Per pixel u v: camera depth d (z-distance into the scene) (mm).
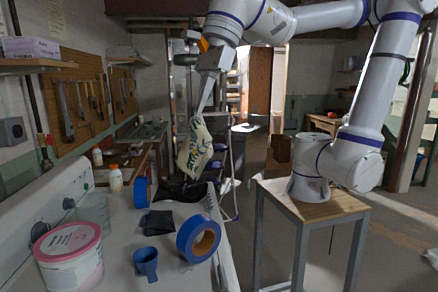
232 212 2673
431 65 2639
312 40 3822
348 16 872
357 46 3721
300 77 4384
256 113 4470
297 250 991
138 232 848
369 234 2276
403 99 2960
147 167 2223
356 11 871
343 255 2012
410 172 3009
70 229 645
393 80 825
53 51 899
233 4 554
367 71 863
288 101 4489
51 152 1278
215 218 928
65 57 1420
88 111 1714
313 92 4488
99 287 626
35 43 790
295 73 4354
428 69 2648
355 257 1093
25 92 1092
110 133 2236
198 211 978
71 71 1487
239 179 3090
